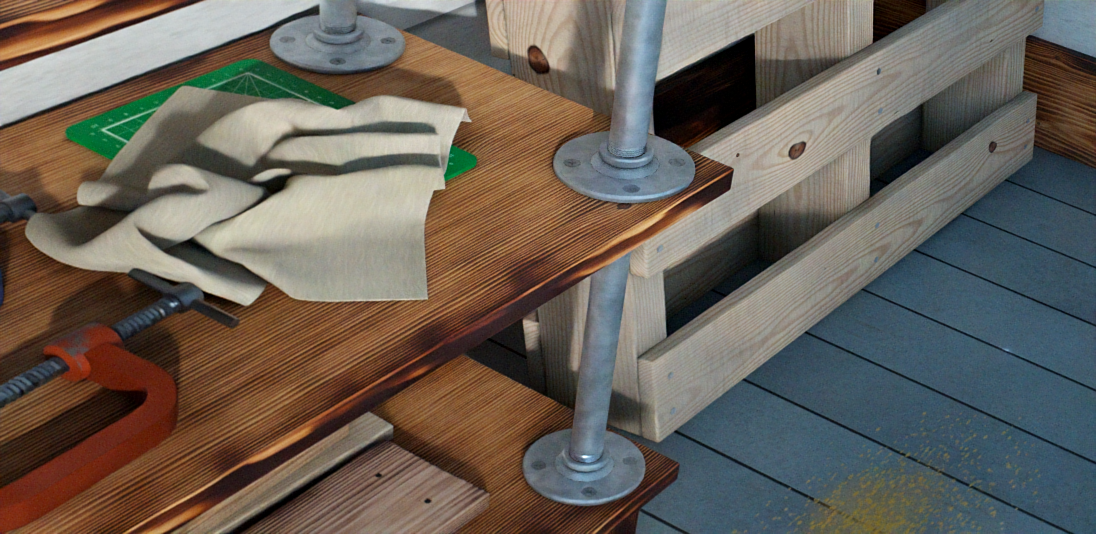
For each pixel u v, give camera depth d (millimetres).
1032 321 1532
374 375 812
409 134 956
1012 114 1671
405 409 1190
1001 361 1474
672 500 1272
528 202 959
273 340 826
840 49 1396
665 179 989
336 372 811
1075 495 1334
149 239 838
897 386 1425
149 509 719
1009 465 1353
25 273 846
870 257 1504
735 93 1681
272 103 946
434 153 960
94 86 1011
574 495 1131
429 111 986
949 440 1373
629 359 1268
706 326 1305
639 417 1295
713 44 1196
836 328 1485
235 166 925
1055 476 1351
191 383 791
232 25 1081
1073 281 1597
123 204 891
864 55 1396
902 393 1418
